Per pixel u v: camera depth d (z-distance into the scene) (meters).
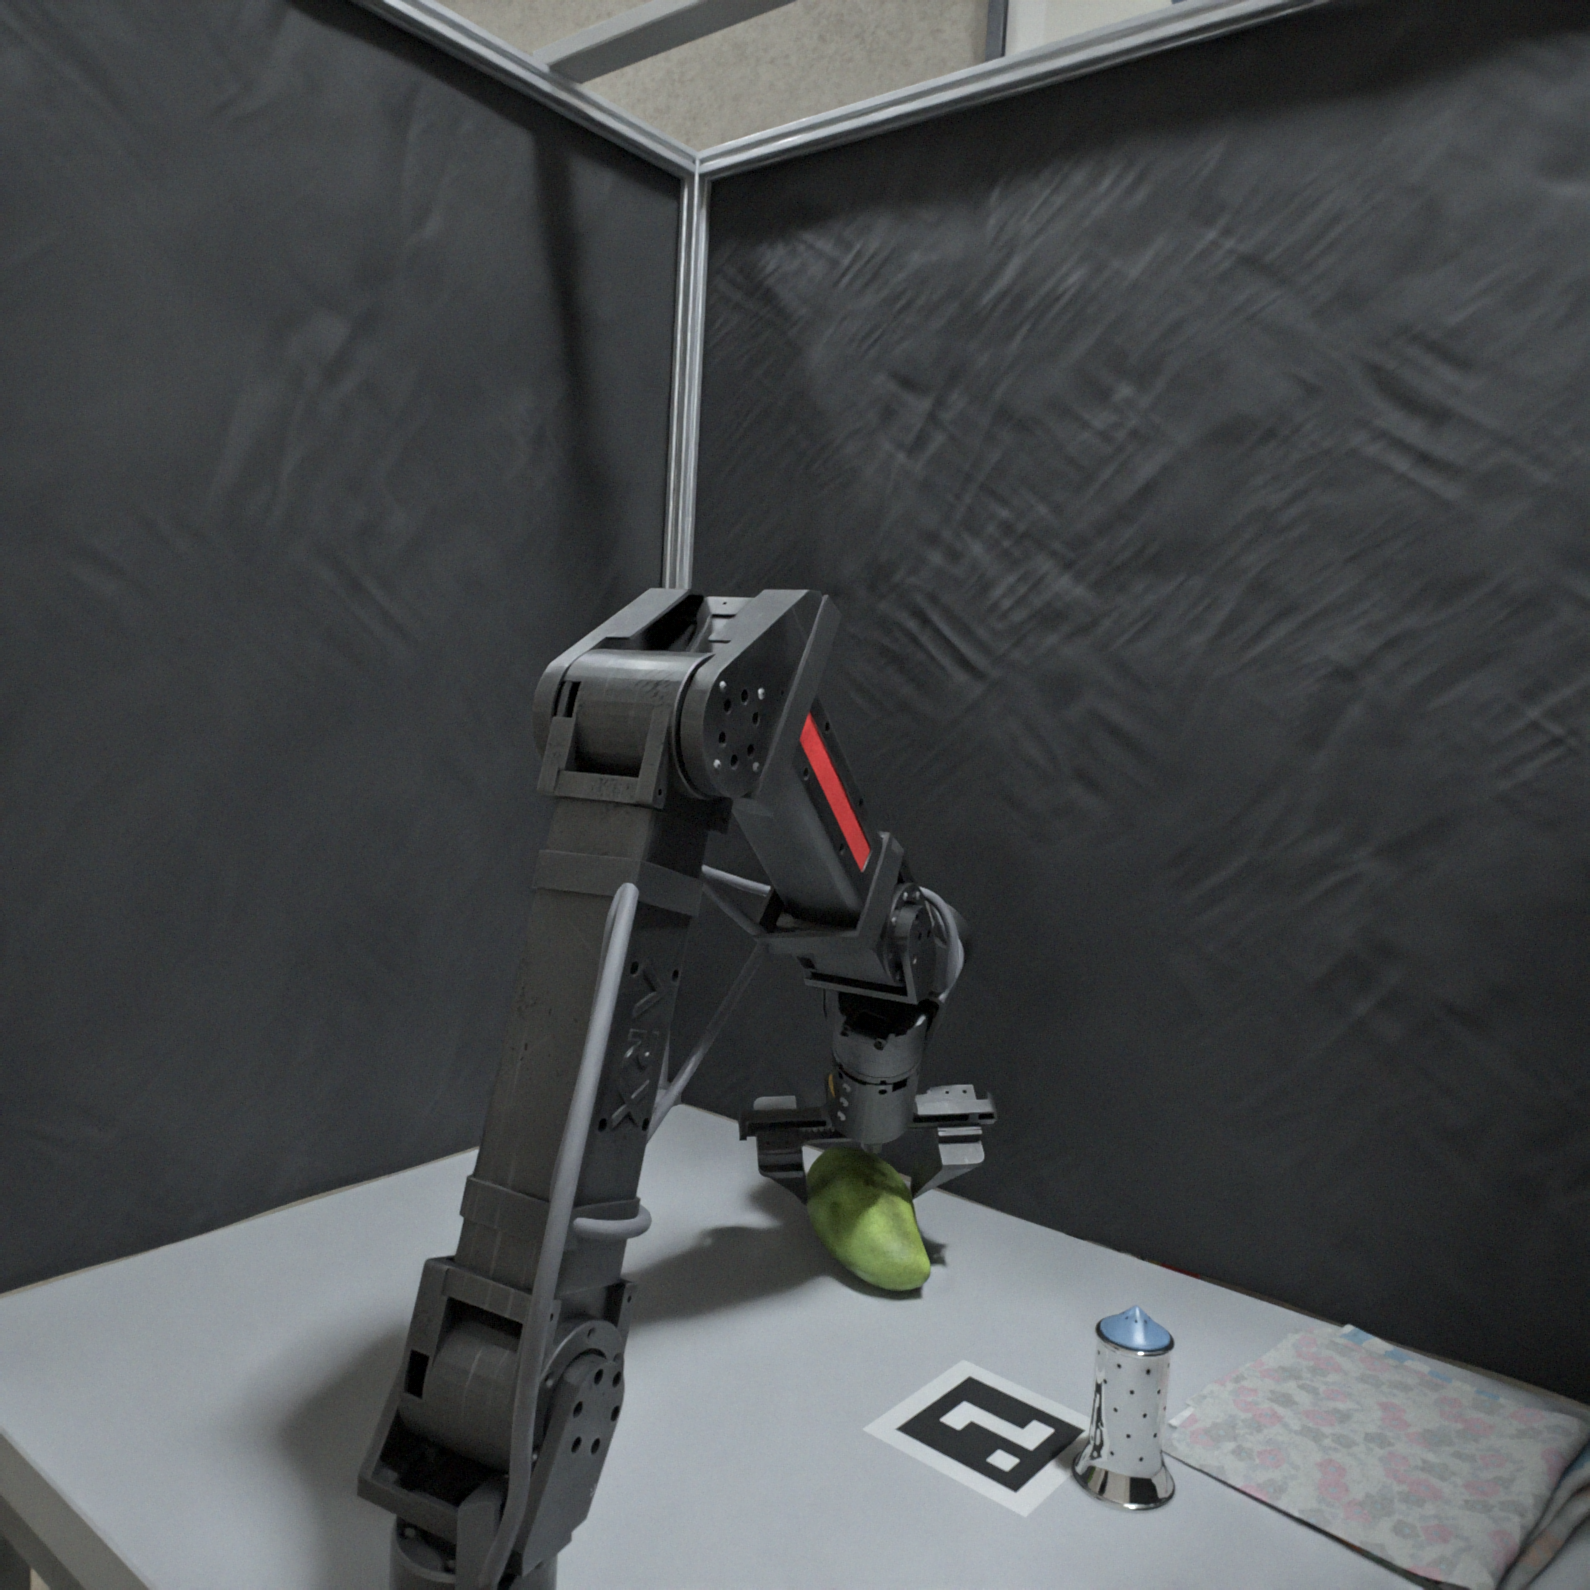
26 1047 0.734
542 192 0.976
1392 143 0.756
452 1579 0.426
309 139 0.819
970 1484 0.606
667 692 0.478
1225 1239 0.840
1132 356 0.858
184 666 0.783
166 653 0.774
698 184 1.076
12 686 0.710
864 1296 0.793
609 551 1.066
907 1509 0.585
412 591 0.911
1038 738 0.910
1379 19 0.759
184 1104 0.809
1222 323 0.821
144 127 0.736
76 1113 0.759
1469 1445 0.642
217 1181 0.833
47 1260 0.754
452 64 0.898
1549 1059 0.720
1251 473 0.813
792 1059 1.061
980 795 0.944
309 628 0.852
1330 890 0.791
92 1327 0.704
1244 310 0.812
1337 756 0.787
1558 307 0.704
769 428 1.062
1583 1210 0.710
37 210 0.697
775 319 1.055
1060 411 0.893
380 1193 0.908
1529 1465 0.613
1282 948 0.812
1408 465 0.755
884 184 0.983
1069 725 0.894
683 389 1.090
